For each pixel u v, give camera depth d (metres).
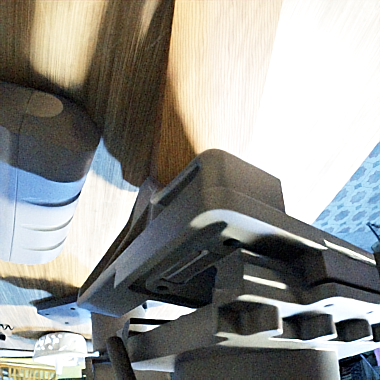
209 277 0.081
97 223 0.236
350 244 0.072
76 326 0.411
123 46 0.137
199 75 0.143
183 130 0.159
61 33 0.124
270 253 0.070
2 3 0.105
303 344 0.070
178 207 0.063
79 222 0.231
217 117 0.158
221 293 0.060
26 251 0.181
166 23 0.132
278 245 0.067
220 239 0.061
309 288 0.065
